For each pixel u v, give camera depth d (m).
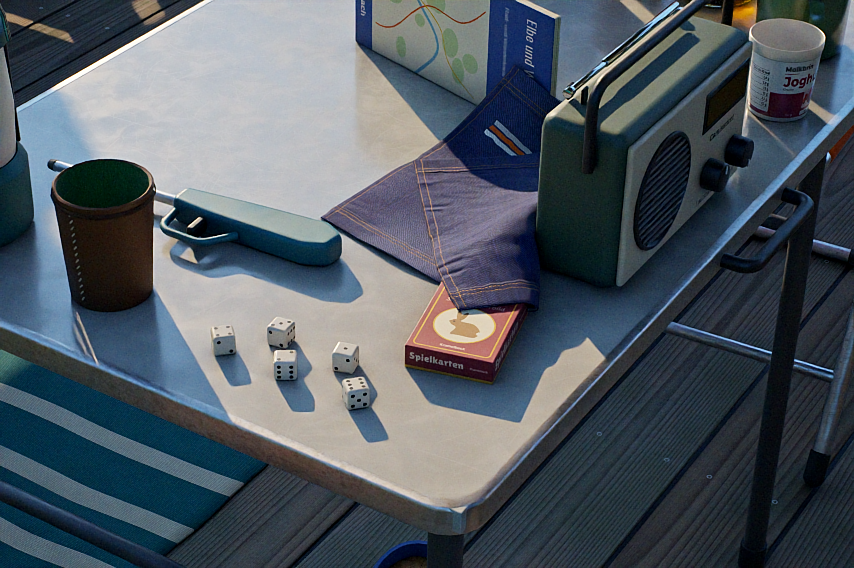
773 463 2.089
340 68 1.682
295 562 2.176
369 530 2.221
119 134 1.573
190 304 1.364
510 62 1.573
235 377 1.291
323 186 1.509
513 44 1.562
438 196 1.490
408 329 1.344
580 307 1.373
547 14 1.519
